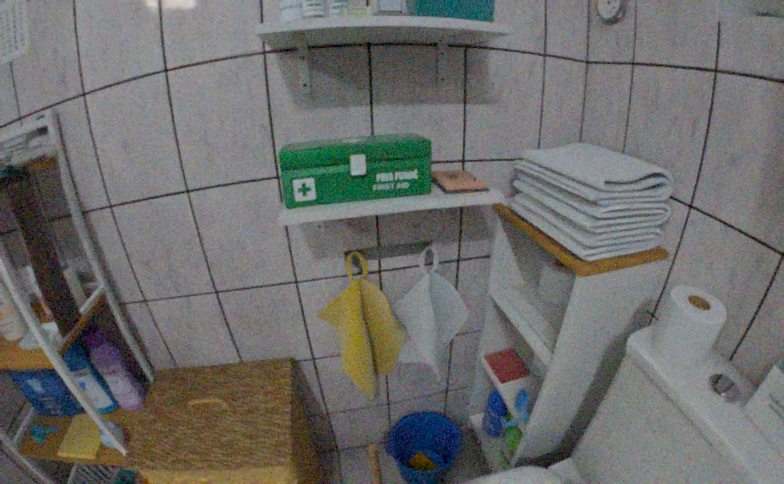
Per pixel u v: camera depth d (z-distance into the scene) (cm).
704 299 43.1
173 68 52.1
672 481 38.6
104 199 59.1
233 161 63.6
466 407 118.3
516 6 59.8
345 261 79.6
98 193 58.1
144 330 75.7
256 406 71.5
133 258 66.8
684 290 45.9
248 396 74.0
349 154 54.3
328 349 91.1
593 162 57.0
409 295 84.3
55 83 44.6
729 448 29.1
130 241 64.9
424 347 84.4
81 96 48.2
